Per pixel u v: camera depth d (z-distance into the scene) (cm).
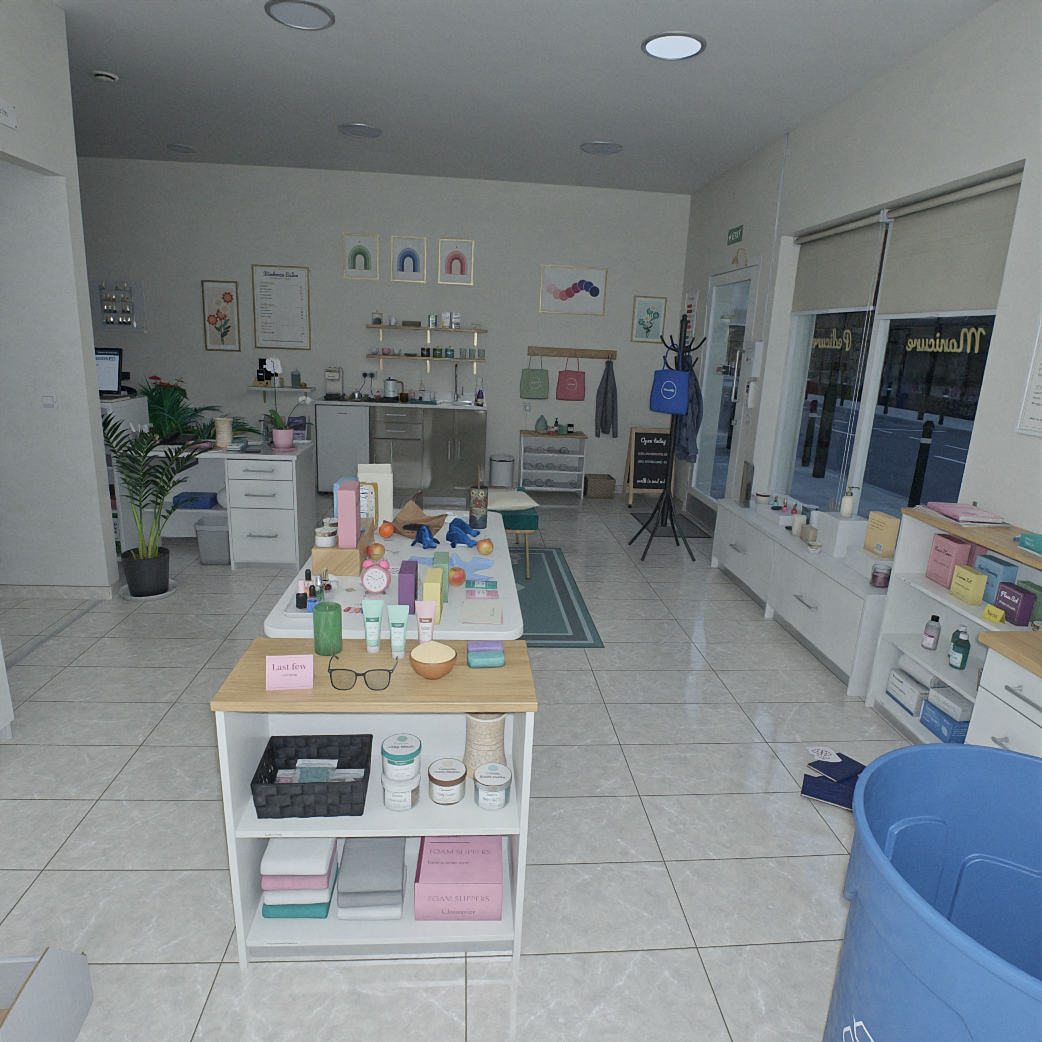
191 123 481.2
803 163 422.9
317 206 614.6
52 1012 130.2
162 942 164.9
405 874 176.1
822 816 223.6
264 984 155.8
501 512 425.5
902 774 127.4
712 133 453.8
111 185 595.1
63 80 311.0
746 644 355.0
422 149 528.7
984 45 270.2
